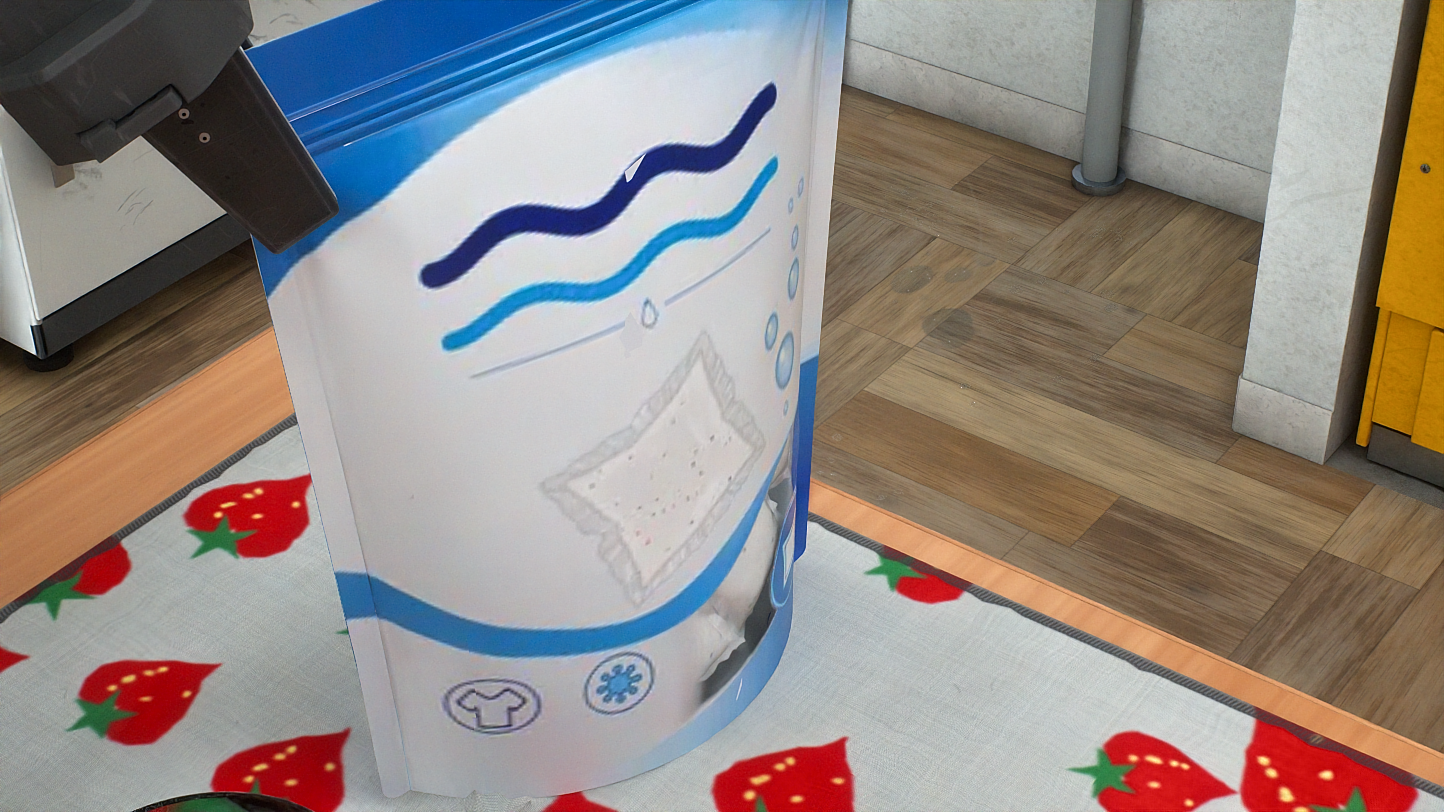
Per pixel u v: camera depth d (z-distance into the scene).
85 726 0.750
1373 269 2.045
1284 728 0.741
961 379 2.249
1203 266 2.404
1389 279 2.000
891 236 2.461
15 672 0.771
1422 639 1.937
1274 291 2.073
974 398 2.223
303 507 0.840
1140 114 2.502
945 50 2.622
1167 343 2.292
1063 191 2.530
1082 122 2.550
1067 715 0.747
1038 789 0.721
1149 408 2.206
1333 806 0.713
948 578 0.802
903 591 0.797
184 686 0.764
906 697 0.755
